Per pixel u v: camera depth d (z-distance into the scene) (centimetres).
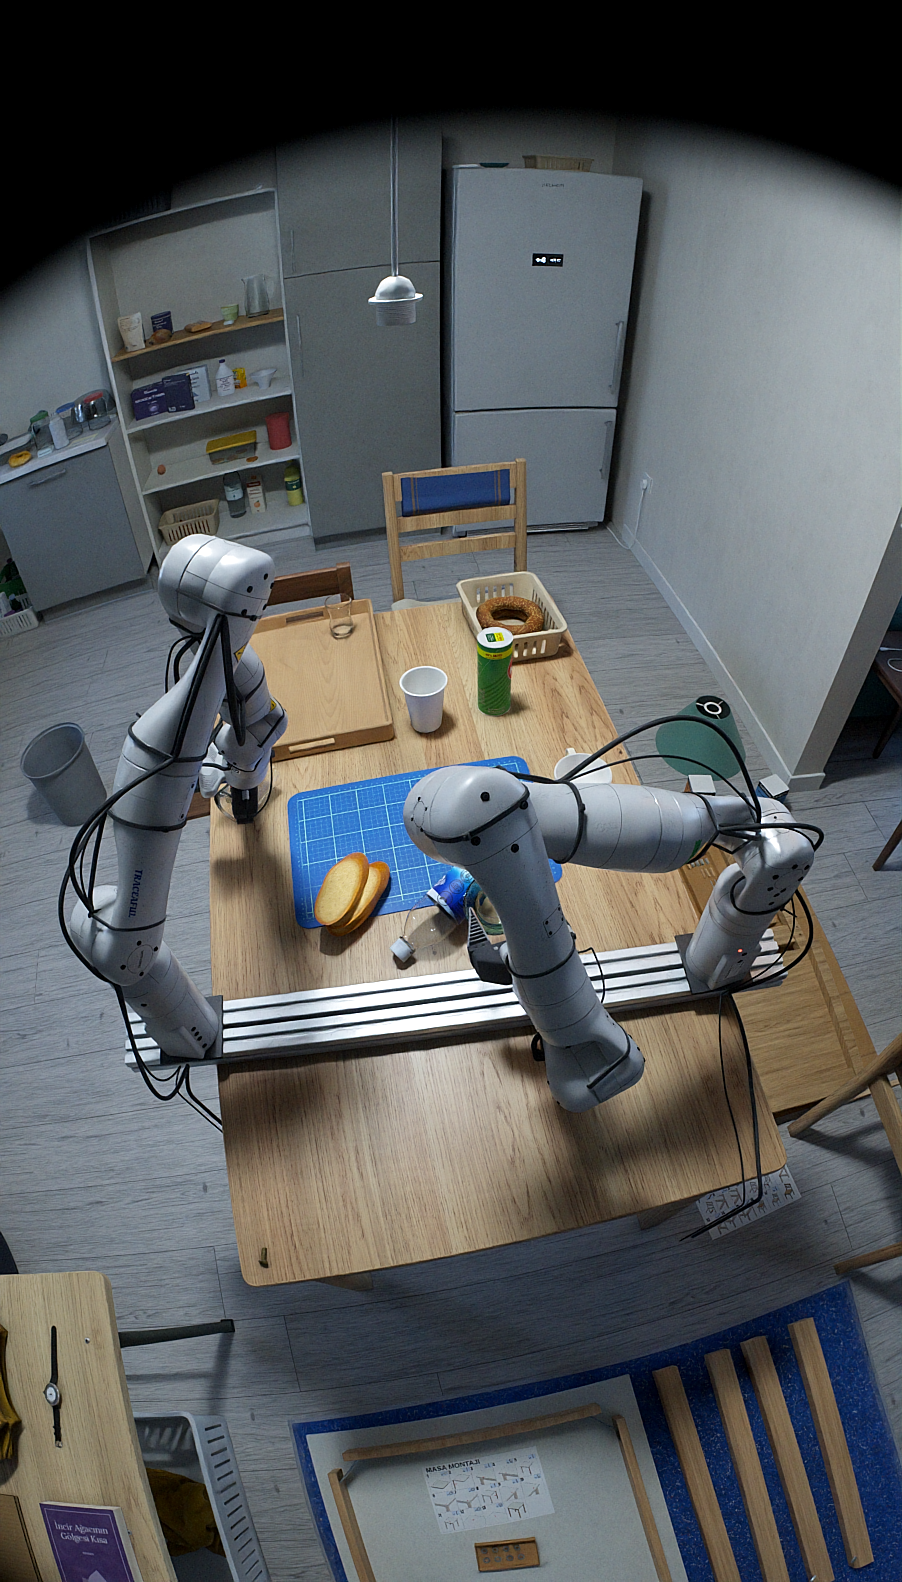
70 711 250.5
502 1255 163.8
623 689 261.1
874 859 227.9
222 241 185.6
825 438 160.0
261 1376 144.4
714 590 251.7
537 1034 82.6
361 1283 140.8
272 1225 94.9
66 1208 159.4
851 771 247.8
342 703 145.2
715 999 115.9
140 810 68.7
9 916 202.1
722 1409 142.1
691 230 167.6
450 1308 156.7
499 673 135.5
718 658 262.5
